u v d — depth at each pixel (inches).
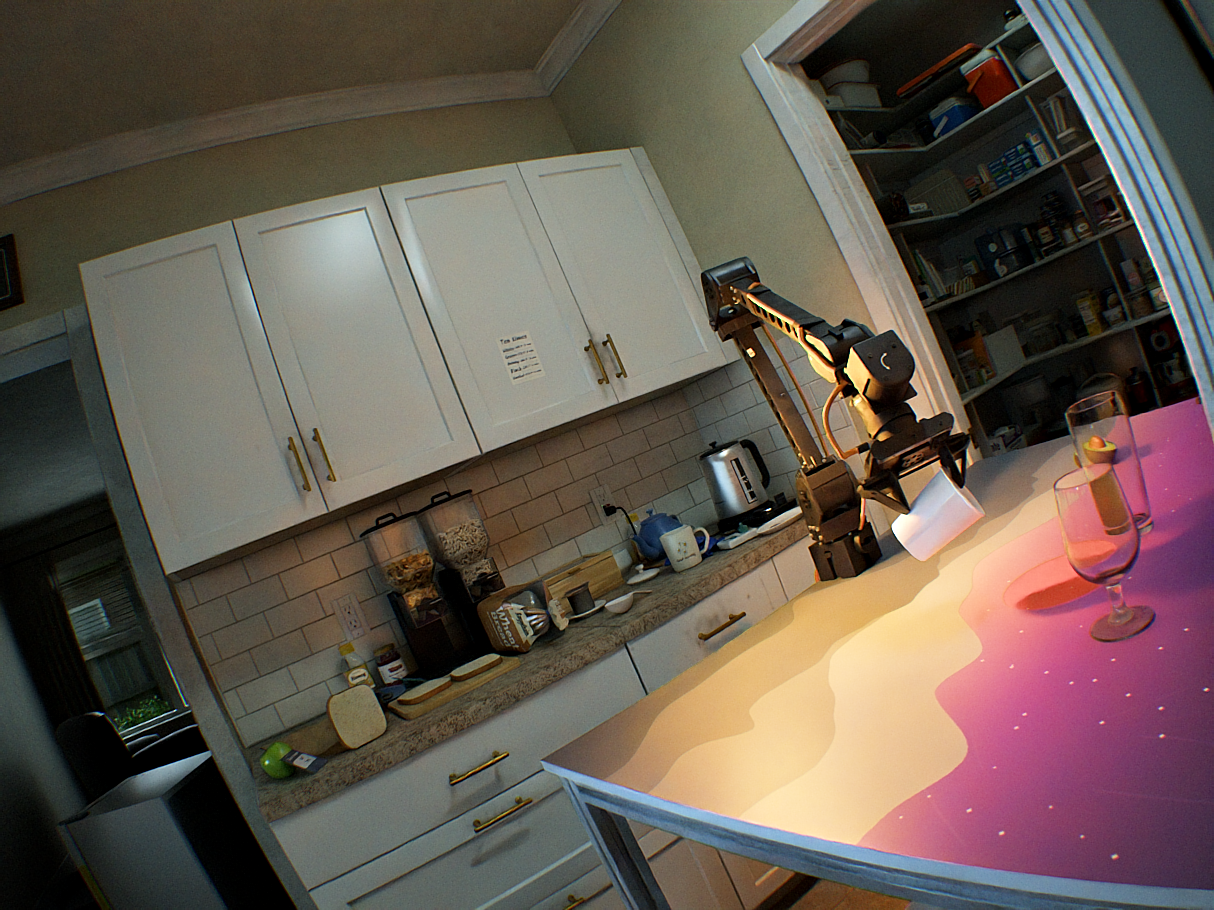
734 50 72.27
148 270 58.32
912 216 123.00
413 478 66.57
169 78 63.62
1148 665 18.99
